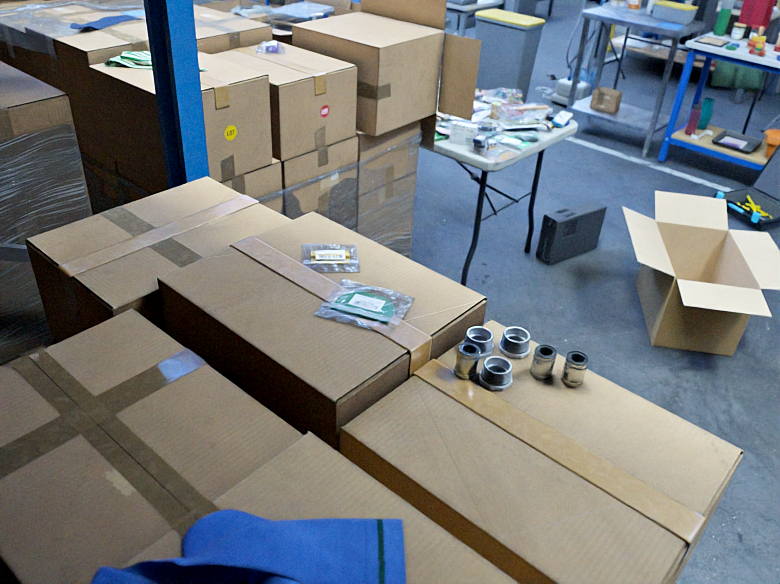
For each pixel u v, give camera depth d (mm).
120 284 1117
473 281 3358
